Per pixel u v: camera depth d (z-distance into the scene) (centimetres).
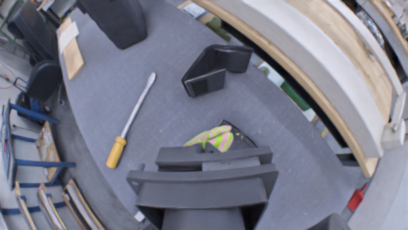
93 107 45.0
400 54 44.1
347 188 30.7
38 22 63.2
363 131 23.7
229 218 7.2
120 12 35.0
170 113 42.5
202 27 49.7
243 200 7.4
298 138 37.9
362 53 34.8
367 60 33.9
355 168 94.9
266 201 7.2
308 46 28.0
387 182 54.5
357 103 23.5
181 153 11.1
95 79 48.0
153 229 18.7
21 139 79.6
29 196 53.0
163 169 11.0
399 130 12.9
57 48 105.2
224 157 10.3
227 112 41.4
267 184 9.1
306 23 29.8
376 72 32.2
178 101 43.2
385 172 66.7
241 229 7.0
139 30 45.1
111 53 50.4
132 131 41.9
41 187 62.7
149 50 48.8
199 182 8.9
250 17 35.6
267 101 41.4
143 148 40.4
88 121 43.9
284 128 39.0
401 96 14.4
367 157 24.6
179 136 40.7
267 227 31.7
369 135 21.8
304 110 93.1
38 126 126.6
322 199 31.6
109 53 50.5
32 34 54.8
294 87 49.6
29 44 57.0
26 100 96.2
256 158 10.1
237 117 40.9
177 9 53.4
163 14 53.2
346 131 29.1
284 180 35.2
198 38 48.5
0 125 48.6
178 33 49.7
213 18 120.3
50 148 102.1
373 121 21.7
